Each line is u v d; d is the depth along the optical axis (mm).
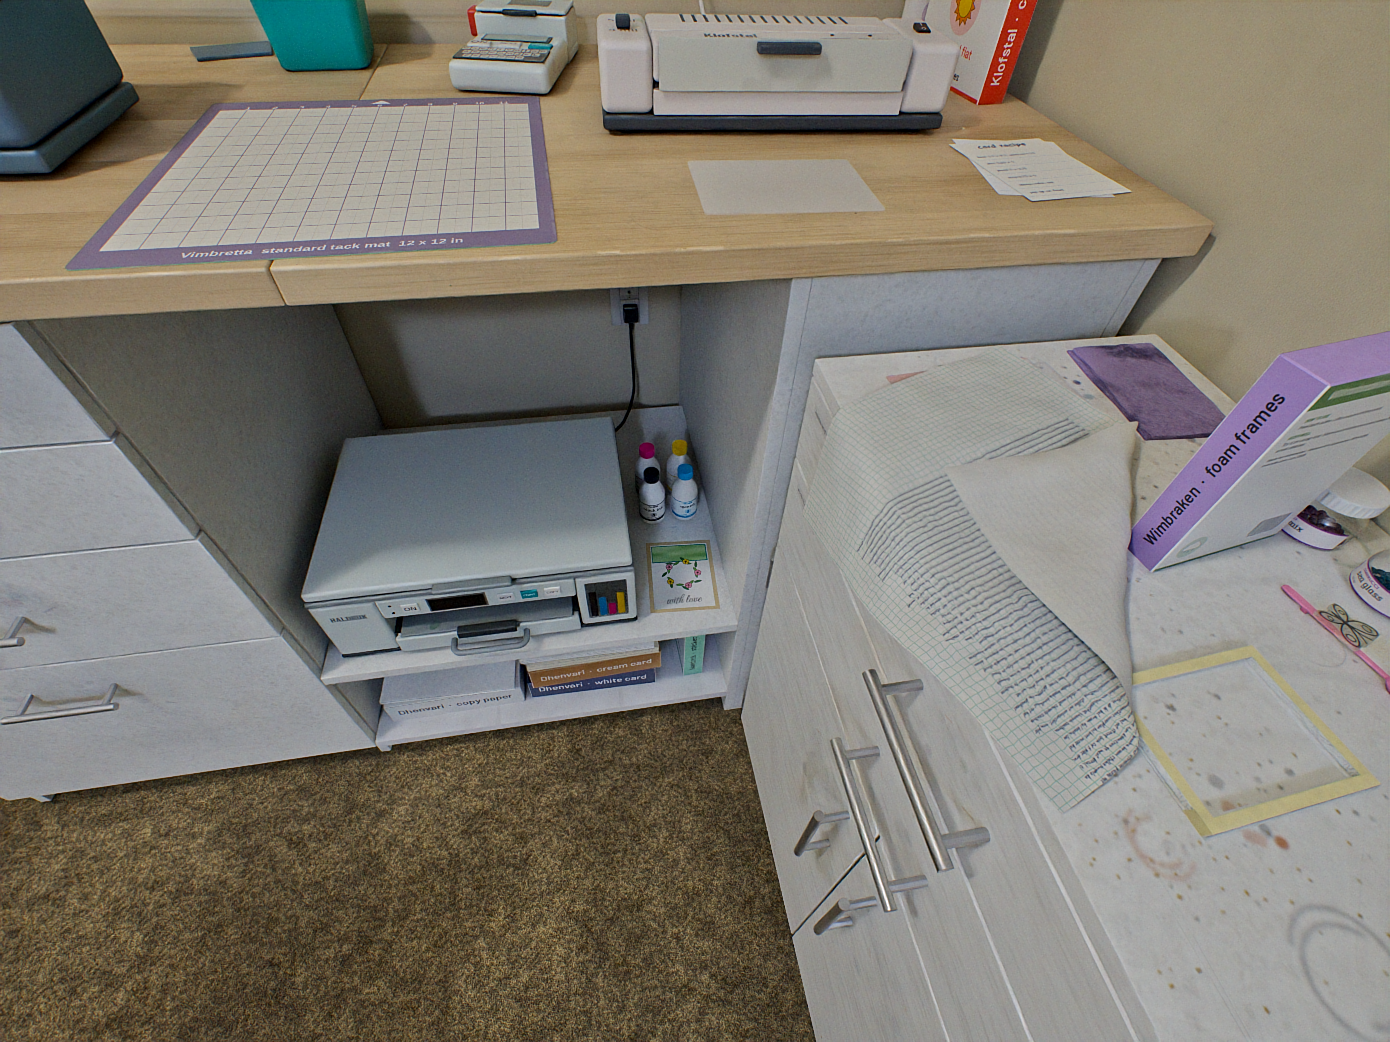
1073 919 302
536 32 766
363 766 1102
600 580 867
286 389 880
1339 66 460
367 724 1039
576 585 870
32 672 769
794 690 751
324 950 927
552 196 535
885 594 423
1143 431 509
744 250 491
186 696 862
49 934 928
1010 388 534
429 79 736
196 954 919
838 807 635
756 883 1004
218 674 837
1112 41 645
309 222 487
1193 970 274
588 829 1047
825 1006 765
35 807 1041
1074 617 367
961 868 405
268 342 844
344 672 893
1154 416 520
